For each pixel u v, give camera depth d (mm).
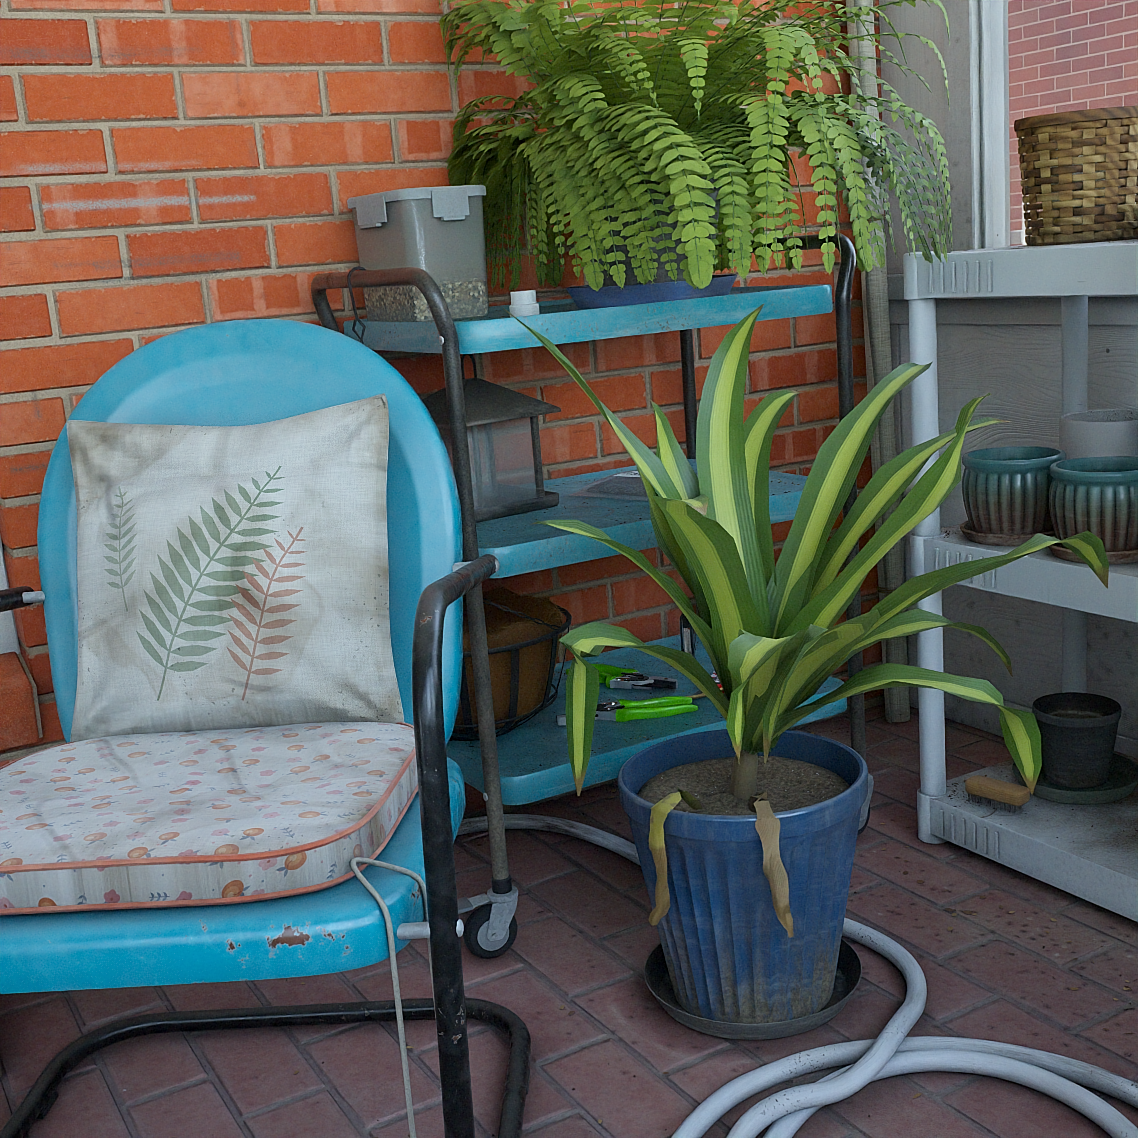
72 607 1654
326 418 1598
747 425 1791
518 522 2010
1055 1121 1478
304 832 1177
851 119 1850
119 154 1934
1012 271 1825
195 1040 1769
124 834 1194
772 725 1286
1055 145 1886
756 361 2522
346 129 2087
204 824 1201
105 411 1668
